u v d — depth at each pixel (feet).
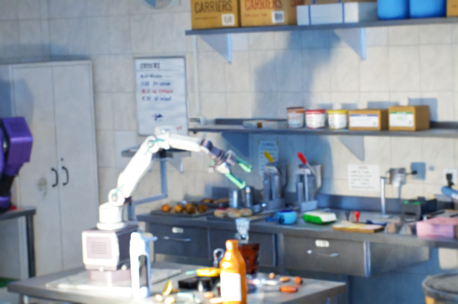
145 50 27.556
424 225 20.895
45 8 29.385
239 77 25.916
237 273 16.062
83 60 28.393
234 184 26.285
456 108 22.738
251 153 25.908
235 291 16.093
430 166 23.199
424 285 16.955
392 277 23.974
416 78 23.209
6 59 28.582
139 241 16.892
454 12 21.537
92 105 28.522
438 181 23.122
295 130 23.990
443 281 17.201
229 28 24.664
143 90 27.662
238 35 25.825
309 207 24.133
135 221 18.857
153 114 27.538
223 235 23.622
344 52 24.178
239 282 16.070
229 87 26.115
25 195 27.164
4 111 26.985
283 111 25.265
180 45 26.880
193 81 26.742
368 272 21.673
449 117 22.847
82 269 19.264
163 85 27.261
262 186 25.804
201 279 17.207
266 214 23.815
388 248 22.050
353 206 24.293
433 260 23.357
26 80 27.095
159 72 27.300
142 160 17.773
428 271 23.450
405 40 23.283
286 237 22.655
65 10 29.060
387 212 23.810
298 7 23.989
